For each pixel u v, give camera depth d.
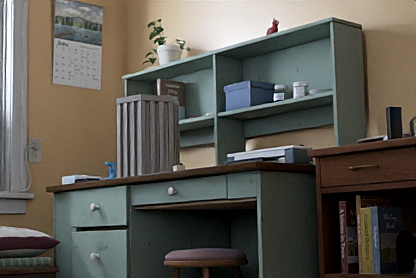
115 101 4.033
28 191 3.638
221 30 3.554
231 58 3.339
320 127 3.083
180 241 3.134
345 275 2.440
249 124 3.325
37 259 3.159
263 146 3.308
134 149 3.037
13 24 3.665
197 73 3.600
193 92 3.612
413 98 2.775
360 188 2.420
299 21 3.204
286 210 2.552
